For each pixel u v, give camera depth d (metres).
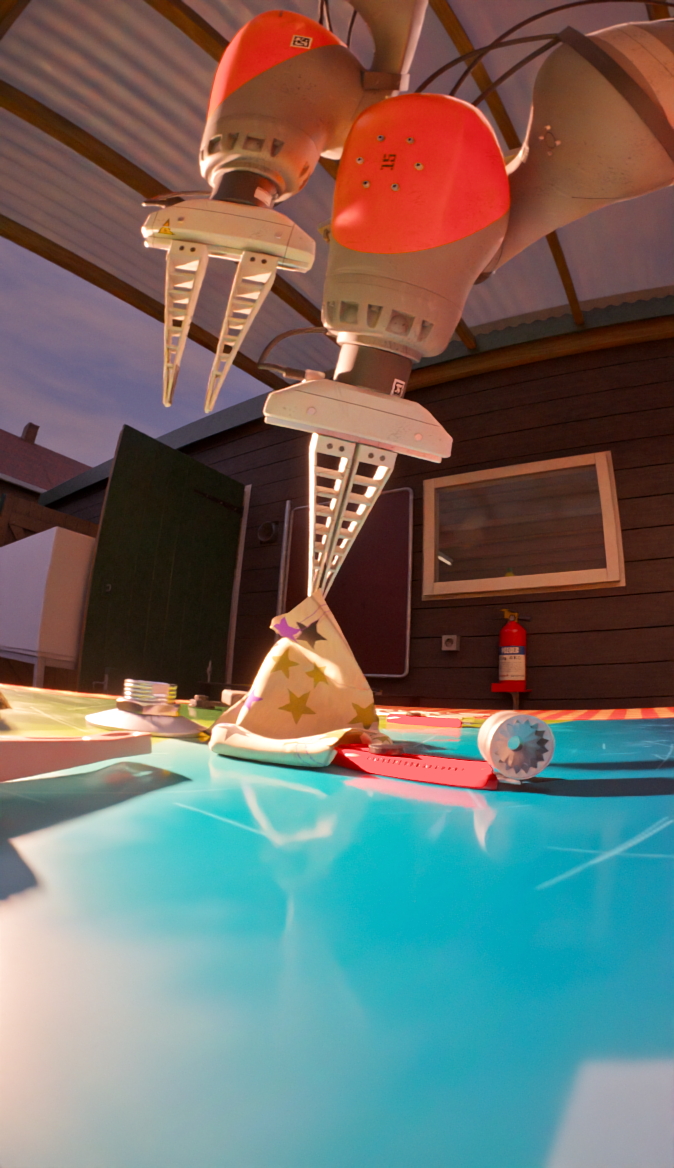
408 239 0.270
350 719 0.375
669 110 0.180
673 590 1.665
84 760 0.180
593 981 0.057
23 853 0.091
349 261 0.289
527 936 0.078
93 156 1.081
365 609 2.333
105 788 0.173
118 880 0.092
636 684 1.658
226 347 2.383
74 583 2.076
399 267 0.279
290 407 0.327
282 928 0.082
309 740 0.314
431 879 0.114
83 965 0.054
